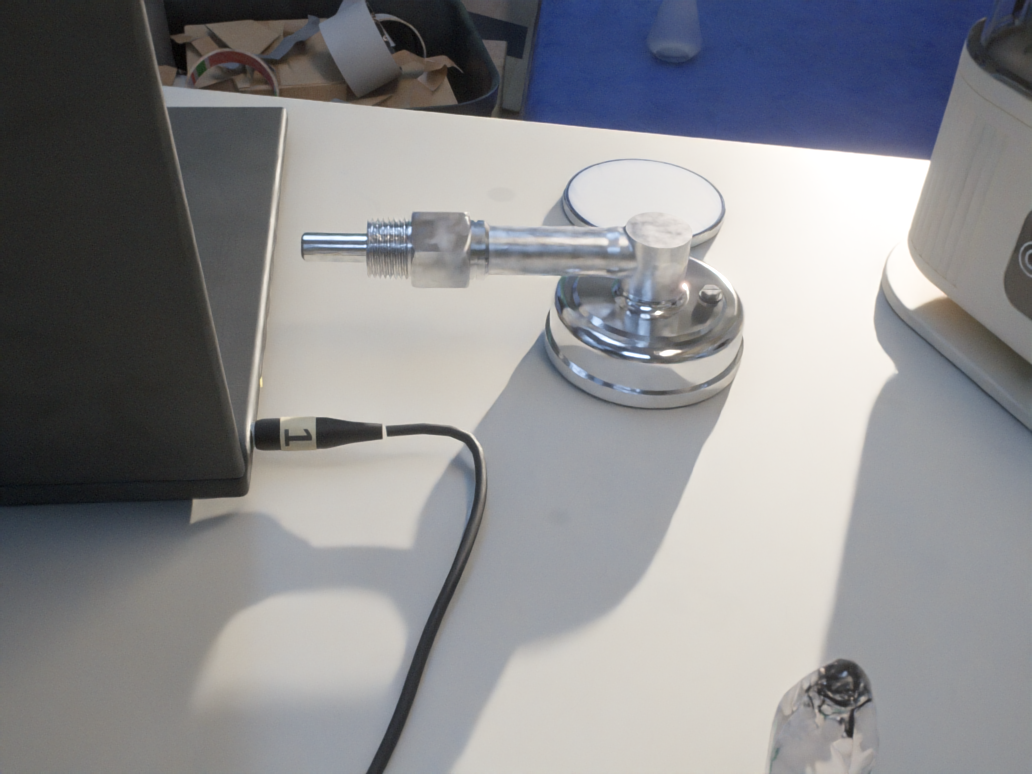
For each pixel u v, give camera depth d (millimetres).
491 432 406
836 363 444
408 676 323
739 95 1227
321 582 352
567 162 551
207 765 304
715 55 1298
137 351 302
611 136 572
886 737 320
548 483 388
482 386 424
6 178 250
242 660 329
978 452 410
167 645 332
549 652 336
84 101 235
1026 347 418
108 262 274
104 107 237
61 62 227
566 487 387
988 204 419
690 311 423
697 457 401
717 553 368
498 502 381
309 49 1227
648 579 359
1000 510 389
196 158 506
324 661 330
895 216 528
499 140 564
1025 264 410
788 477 396
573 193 519
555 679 329
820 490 392
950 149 432
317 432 380
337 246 409
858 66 1294
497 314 458
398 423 407
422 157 548
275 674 326
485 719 318
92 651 329
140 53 227
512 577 357
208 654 330
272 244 462
